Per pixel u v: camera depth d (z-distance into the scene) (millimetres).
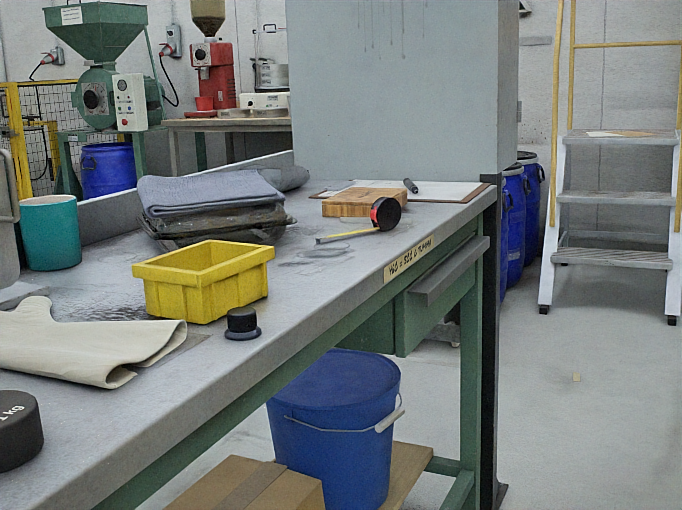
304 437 1419
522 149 4181
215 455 2195
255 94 4351
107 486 518
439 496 1936
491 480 1770
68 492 483
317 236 1156
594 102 3953
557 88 3213
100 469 510
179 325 737
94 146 4722
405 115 1630
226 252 877
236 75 4859
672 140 3267
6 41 5661
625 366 2693
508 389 2552
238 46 4804
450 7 1529
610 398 2446
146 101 4712
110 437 538
